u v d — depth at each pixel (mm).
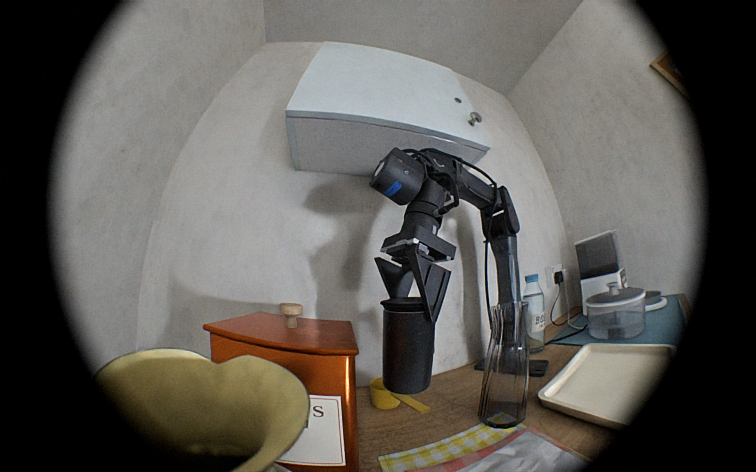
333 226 459
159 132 294
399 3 622
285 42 784
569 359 209
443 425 161
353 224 473
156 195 324
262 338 126
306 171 497
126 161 200
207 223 374
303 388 58
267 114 543
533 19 519
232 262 362
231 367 67
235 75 597
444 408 207
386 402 229
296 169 485
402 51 920
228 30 413
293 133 361
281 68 662
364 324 387
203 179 409
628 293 194
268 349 121
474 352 402
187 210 365
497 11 557
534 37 621
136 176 239
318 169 491
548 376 193
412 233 239
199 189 396
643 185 290
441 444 120
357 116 335
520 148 844
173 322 247
